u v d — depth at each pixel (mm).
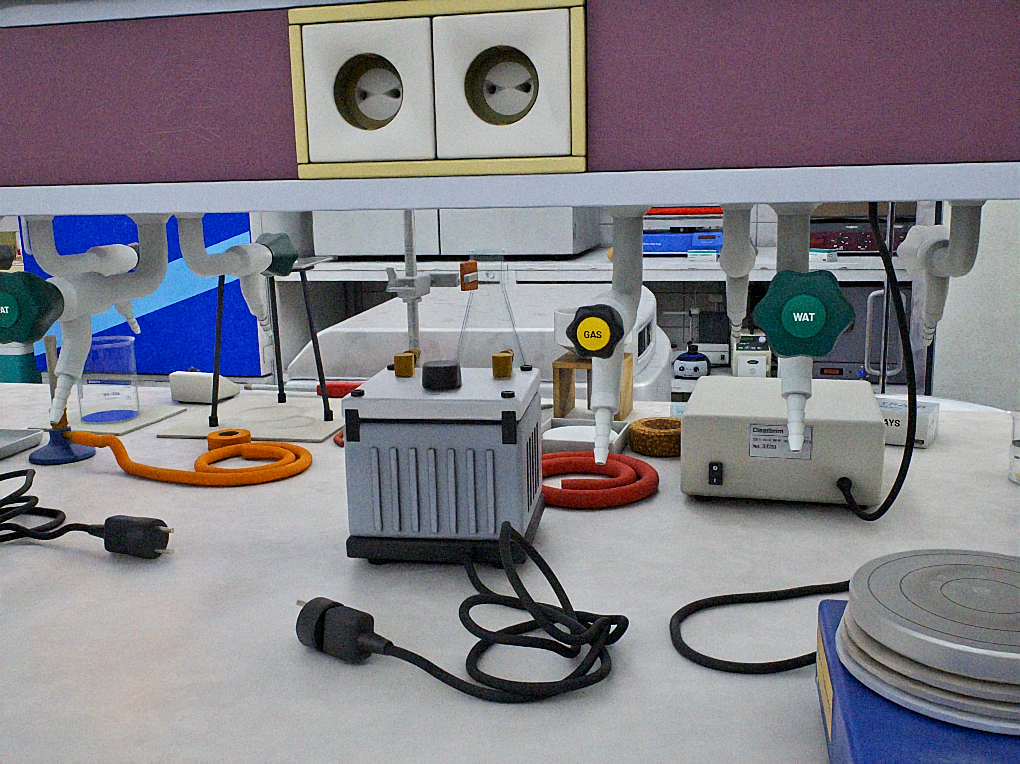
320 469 1145
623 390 1330
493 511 814
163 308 3927
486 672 665
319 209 541
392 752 574
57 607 785
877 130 472
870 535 898
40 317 566
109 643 720
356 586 812
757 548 873
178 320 3922
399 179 527
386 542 835
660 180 496
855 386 1084
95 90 563
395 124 520
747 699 623
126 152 566
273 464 1122
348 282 4656
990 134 461
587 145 505
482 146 512
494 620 743
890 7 461
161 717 618
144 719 616
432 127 517
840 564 833
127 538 871
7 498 962
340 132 528
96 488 1093
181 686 656
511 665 674
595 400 540
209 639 723
